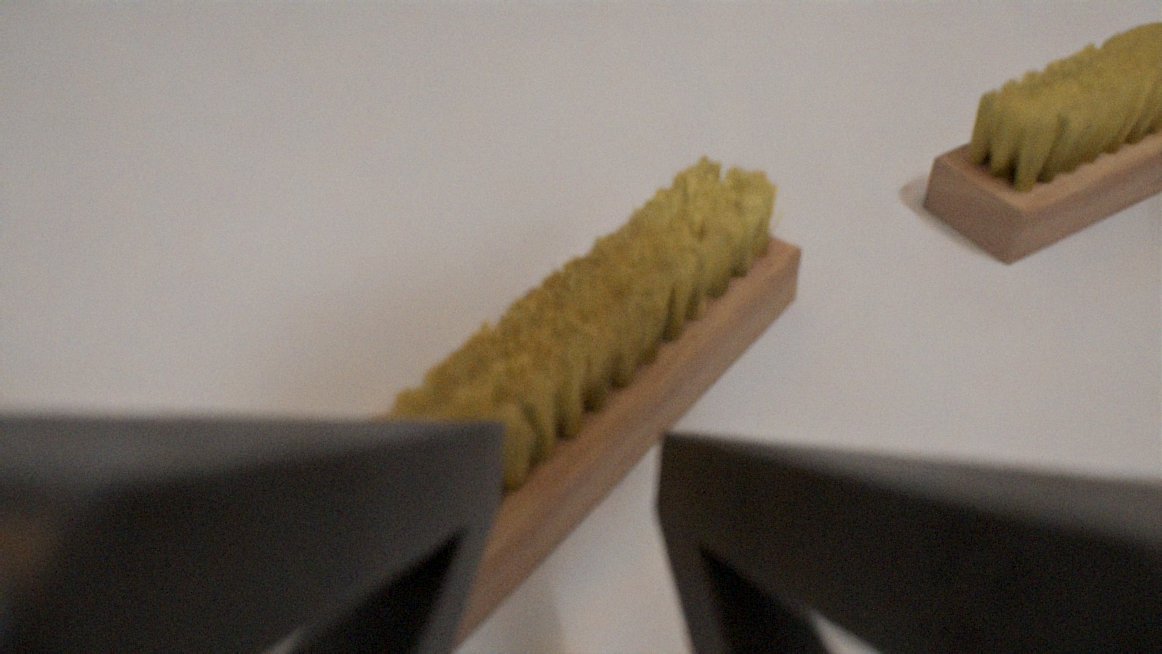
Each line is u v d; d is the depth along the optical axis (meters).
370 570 0.052
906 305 0.175
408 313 0.184
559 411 0.131
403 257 0.198
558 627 0.130
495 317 0.181
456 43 0.275
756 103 0.236
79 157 0.240
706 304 0.159
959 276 0.180
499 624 0.131
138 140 0.244
